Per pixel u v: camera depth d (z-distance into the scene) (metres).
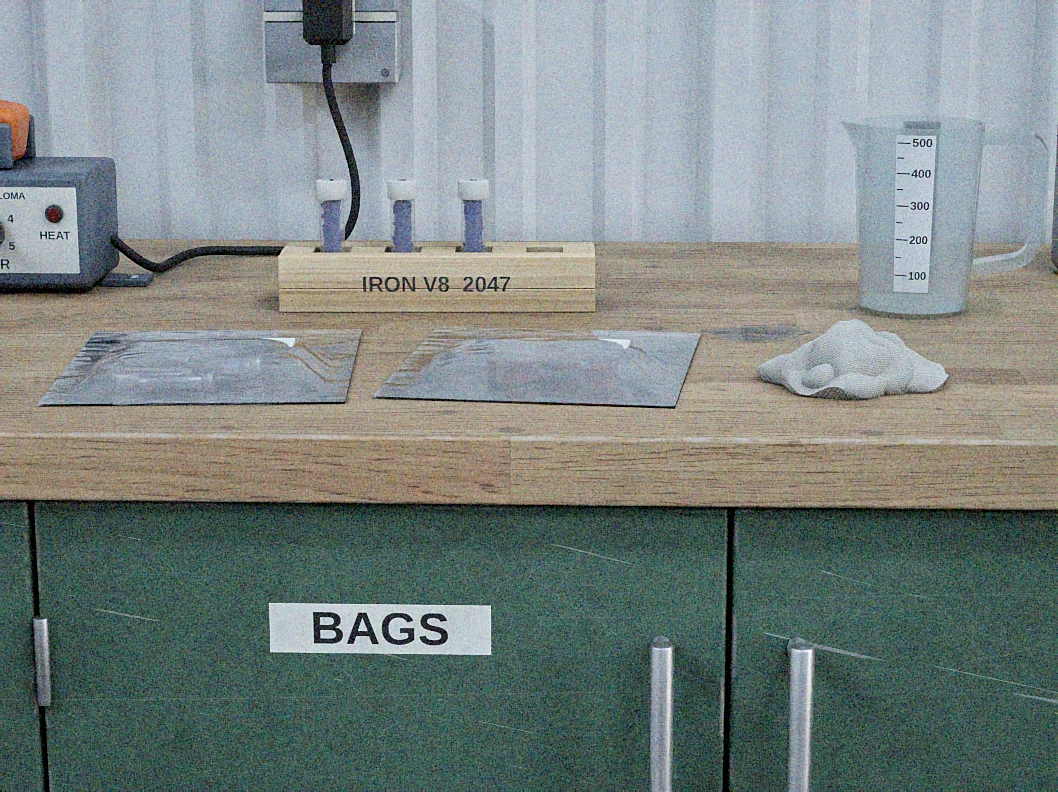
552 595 1.185
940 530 1.167
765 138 1.764
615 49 1.747
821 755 1.199
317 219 1.794
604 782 1.208
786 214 1.778
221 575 1.190
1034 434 1.155
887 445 1.146
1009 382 1.273
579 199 1.782
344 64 1.696
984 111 1.752
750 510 1.170
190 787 1.219
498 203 1.779
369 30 1.690
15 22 1.769
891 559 1.172
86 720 1.213
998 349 1.361
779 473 1.152
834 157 1.759
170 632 1.199
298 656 1.199
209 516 1.183
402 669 1.198
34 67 1.777
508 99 1.759
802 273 1.621
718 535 1.173
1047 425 1.174
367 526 1.180
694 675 1.192
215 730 1.211
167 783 1.219
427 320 1.453
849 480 1.151
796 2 1.739
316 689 1.203
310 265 1.472
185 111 1.773
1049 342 1.381
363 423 1.181
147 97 1.778
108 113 1.782
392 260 1.471
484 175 1.780
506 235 1.784
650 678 1.156
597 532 1.176
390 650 1.195
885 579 1.175
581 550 1.178
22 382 1.278
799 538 1.172
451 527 1.178
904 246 1.438
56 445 1.165
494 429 1.168
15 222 1.530
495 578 1.184
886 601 1.178
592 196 1.781
